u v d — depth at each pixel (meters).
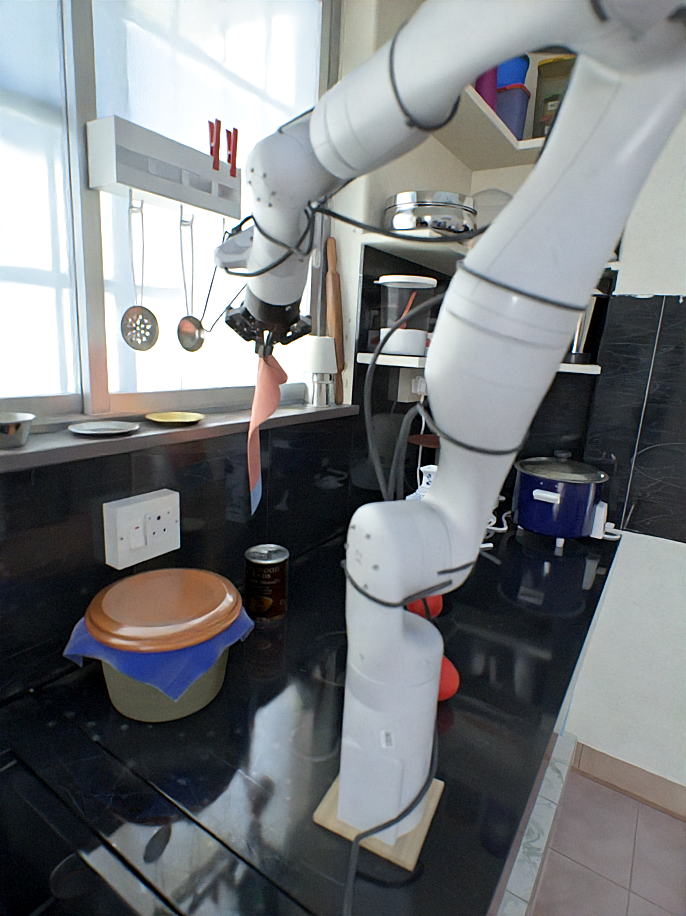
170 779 0.562
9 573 0.636
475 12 0.279
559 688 0.753
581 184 0.306
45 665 0.697
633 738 1.490
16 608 0.651
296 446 1.085
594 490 1.259
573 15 0.243
